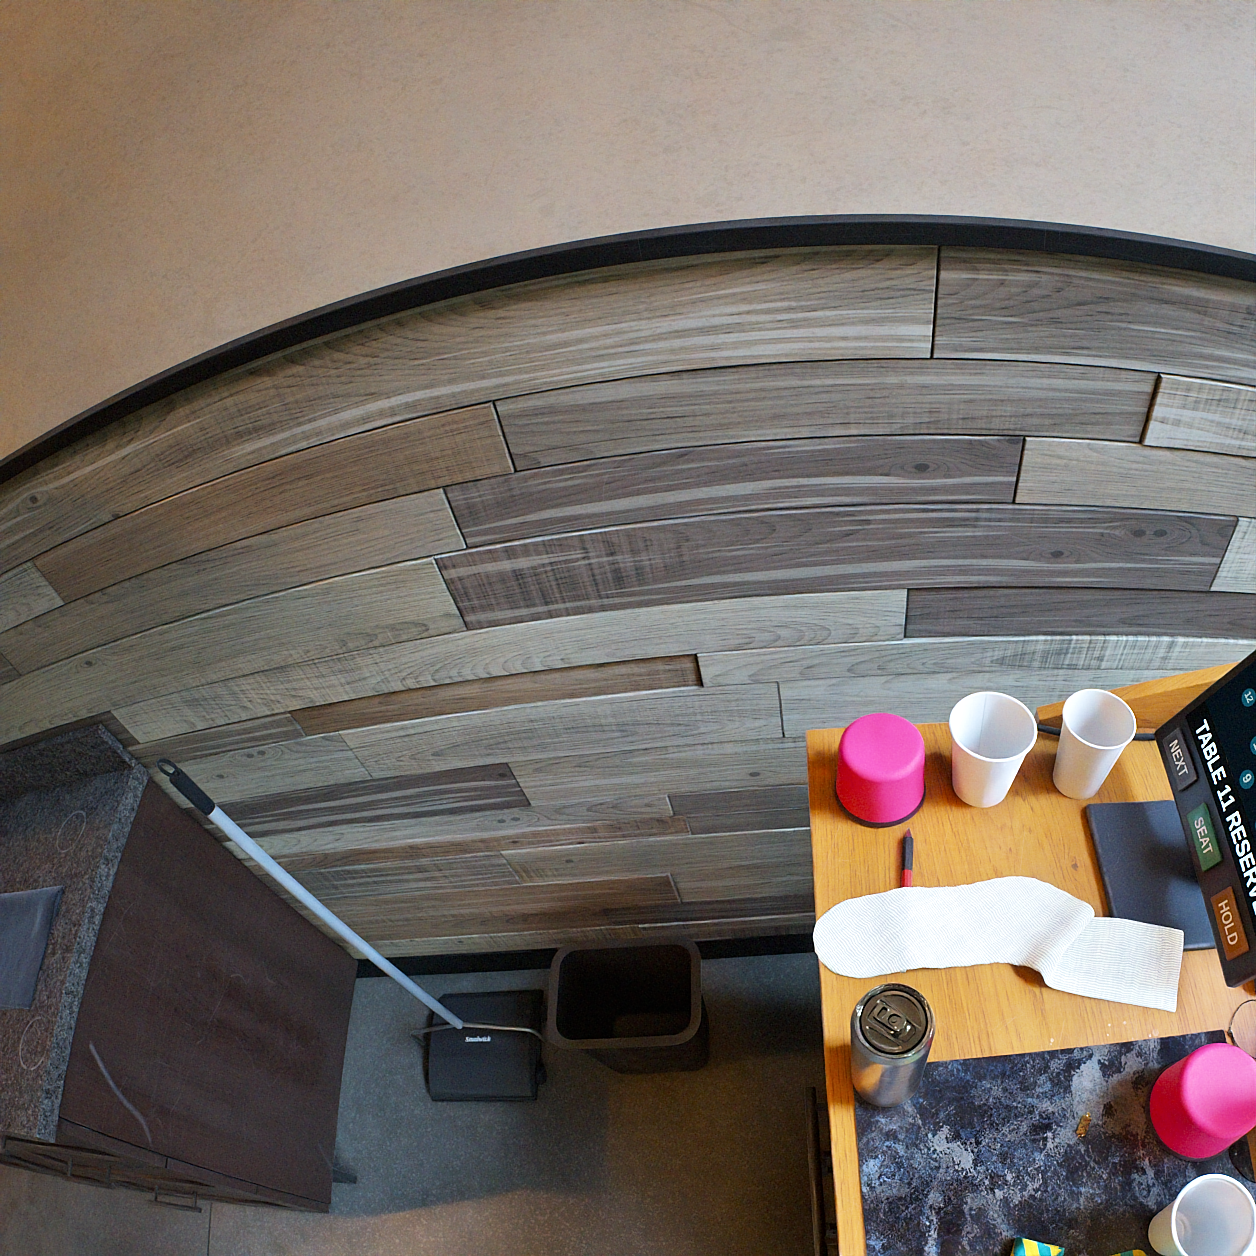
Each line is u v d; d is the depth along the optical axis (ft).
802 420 2.293
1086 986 2.309
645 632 3.036
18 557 1.894
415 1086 5.384
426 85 1.156
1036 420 2.337
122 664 2.554
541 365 1.977
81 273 1.172
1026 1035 2.254
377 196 1.393
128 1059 2.954
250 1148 3.879
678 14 1.146
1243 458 2.450
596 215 1.617
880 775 2.350
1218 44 1.202
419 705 3.222
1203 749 2.331
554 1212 5.041
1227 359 2.096
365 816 3.889
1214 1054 1.977
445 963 5.612
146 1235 4.628
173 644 2.553
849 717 3.637
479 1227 4.958
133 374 1.554
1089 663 3.412
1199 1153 2.021
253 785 3.491
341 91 1.086
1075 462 2.487
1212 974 2.342
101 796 2.996
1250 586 3.013
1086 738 2.590
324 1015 4.923
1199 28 1.169
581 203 1.576
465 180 1.432
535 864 4.514
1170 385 2.190
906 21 1.216
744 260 1.785
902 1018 1.775
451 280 1.627
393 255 1.565
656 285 1.816
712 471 2.428
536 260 1.639
